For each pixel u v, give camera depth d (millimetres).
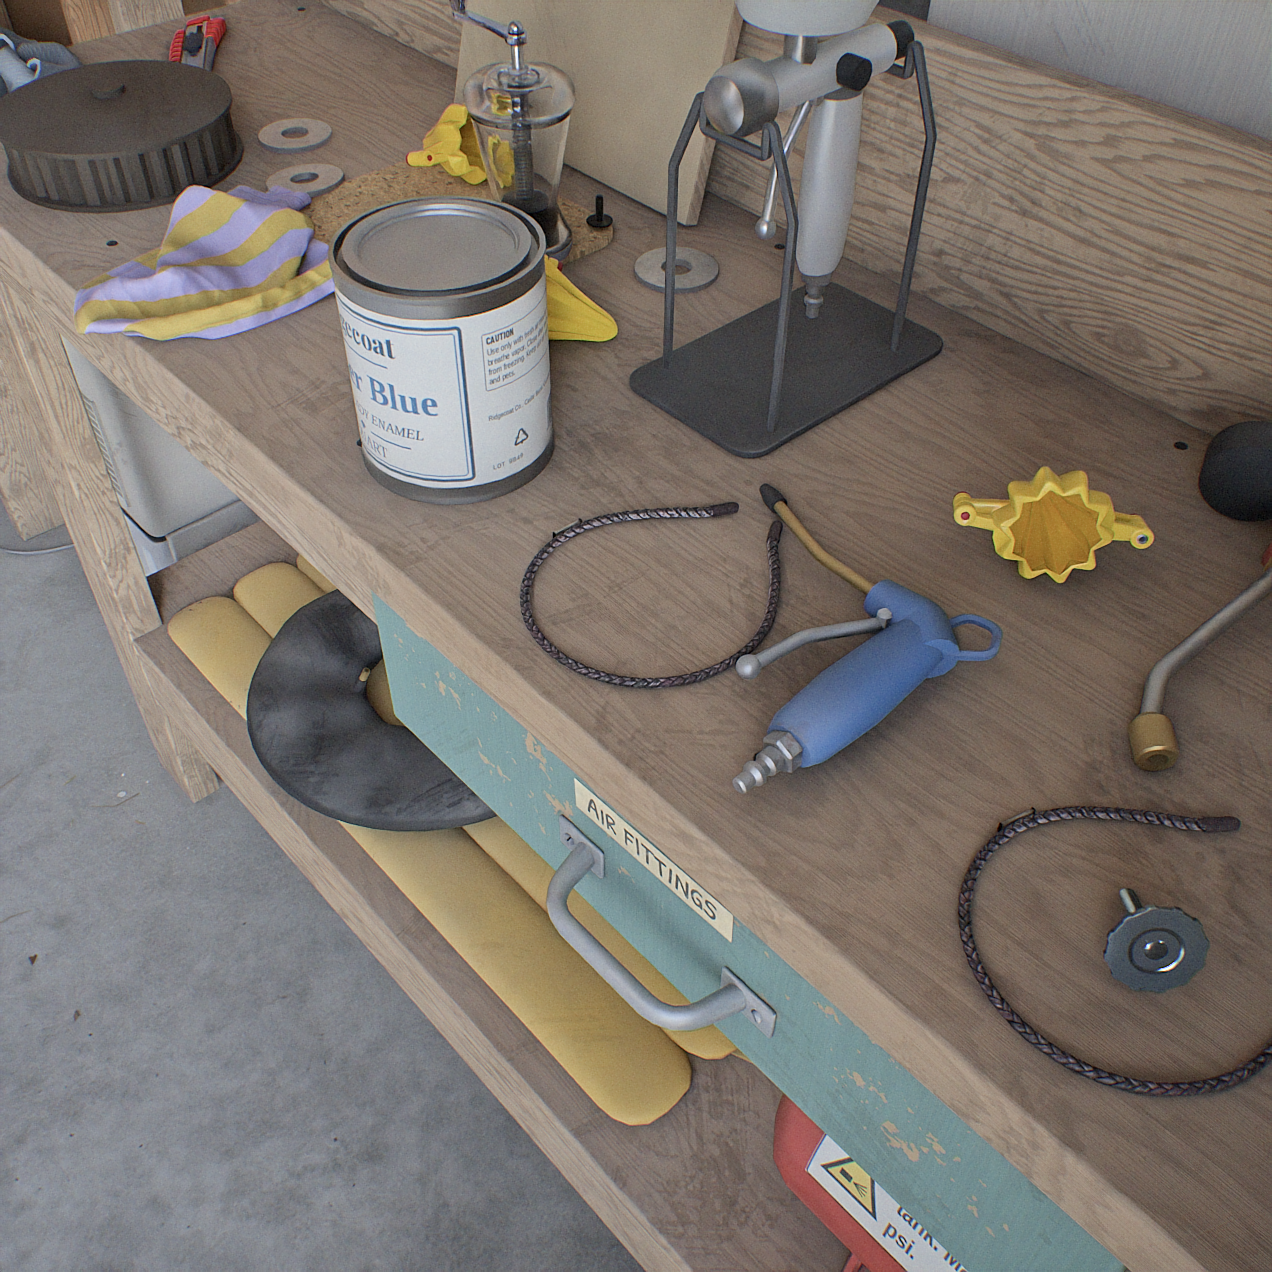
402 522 679
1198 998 482
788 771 544
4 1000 1443
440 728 742
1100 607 635
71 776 1675
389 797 1212
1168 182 685
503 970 1118
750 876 520
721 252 891
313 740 1261
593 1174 1036
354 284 613
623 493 698
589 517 683
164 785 1665
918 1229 799
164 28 1191
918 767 561
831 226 722
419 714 759
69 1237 1260
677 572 652
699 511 679
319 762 1235
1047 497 690
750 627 623
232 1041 1410
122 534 1349
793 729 543
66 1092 1367
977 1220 533
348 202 934
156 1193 1291
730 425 735
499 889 1178
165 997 1447
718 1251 969
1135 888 517
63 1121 1344
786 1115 868
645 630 621
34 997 1446
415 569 652
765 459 721
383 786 1222
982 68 736
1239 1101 453
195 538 1669
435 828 1205
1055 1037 470
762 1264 962
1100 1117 448
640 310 835
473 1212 1280
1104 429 743
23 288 1058
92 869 1571
